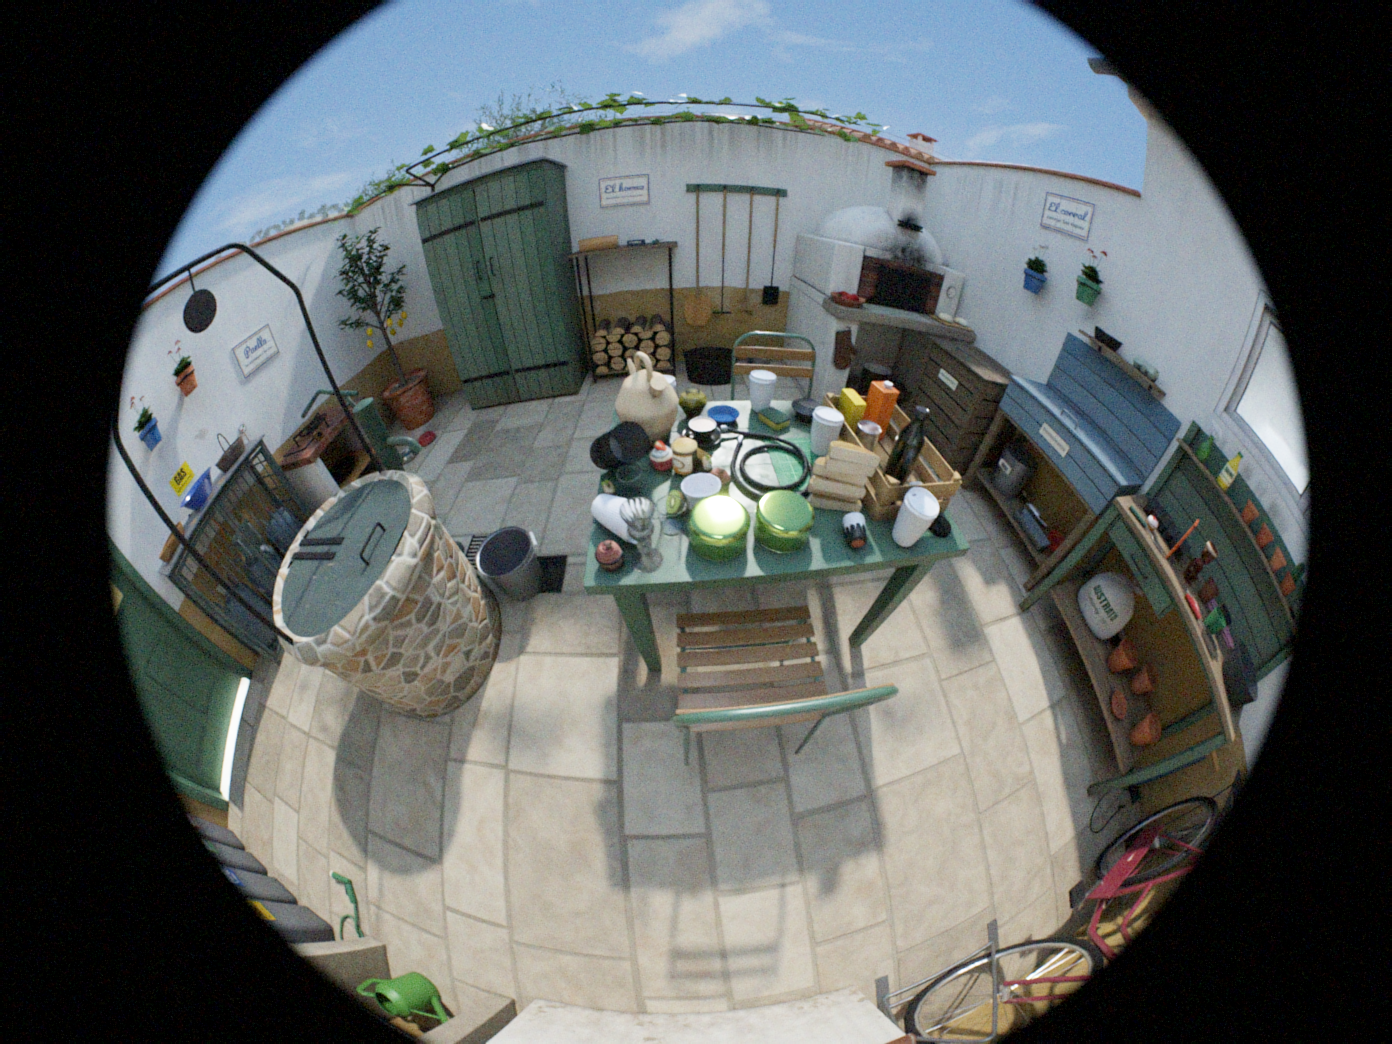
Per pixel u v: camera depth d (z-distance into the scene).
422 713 1.014
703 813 0.942
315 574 0.719
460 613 1.087
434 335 2.607
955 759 0.986
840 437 1.107
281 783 0.516
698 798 0.980
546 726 1.127
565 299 2.340
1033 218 1.119
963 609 1.466
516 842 0.787
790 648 0.931
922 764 0.998
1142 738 0.520
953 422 1.948
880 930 0.546
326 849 0.426
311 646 0.545
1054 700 1.046
